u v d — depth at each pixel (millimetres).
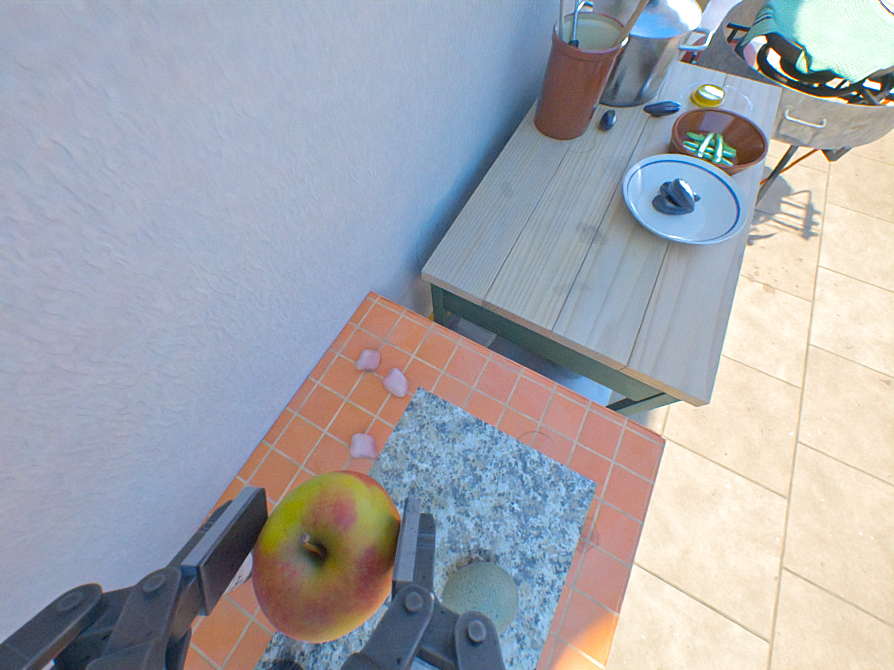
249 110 231
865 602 1028
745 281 1496
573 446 422
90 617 89
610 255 551
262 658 344
